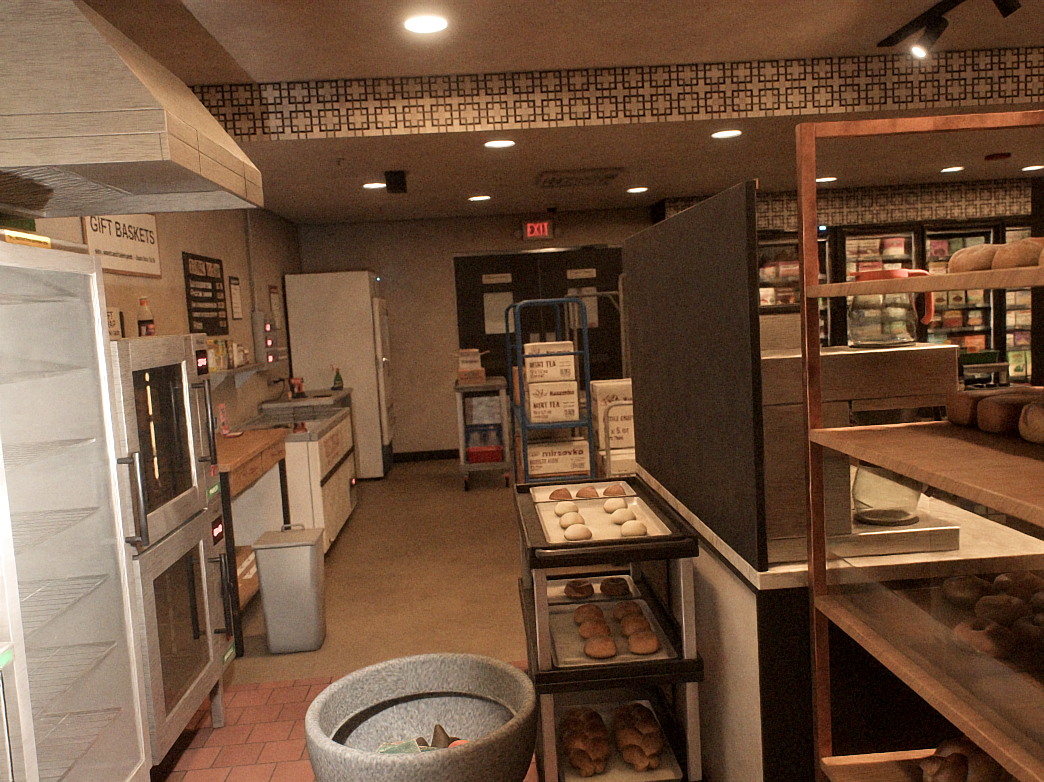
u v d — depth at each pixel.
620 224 8.781
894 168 7.121
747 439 1.868
